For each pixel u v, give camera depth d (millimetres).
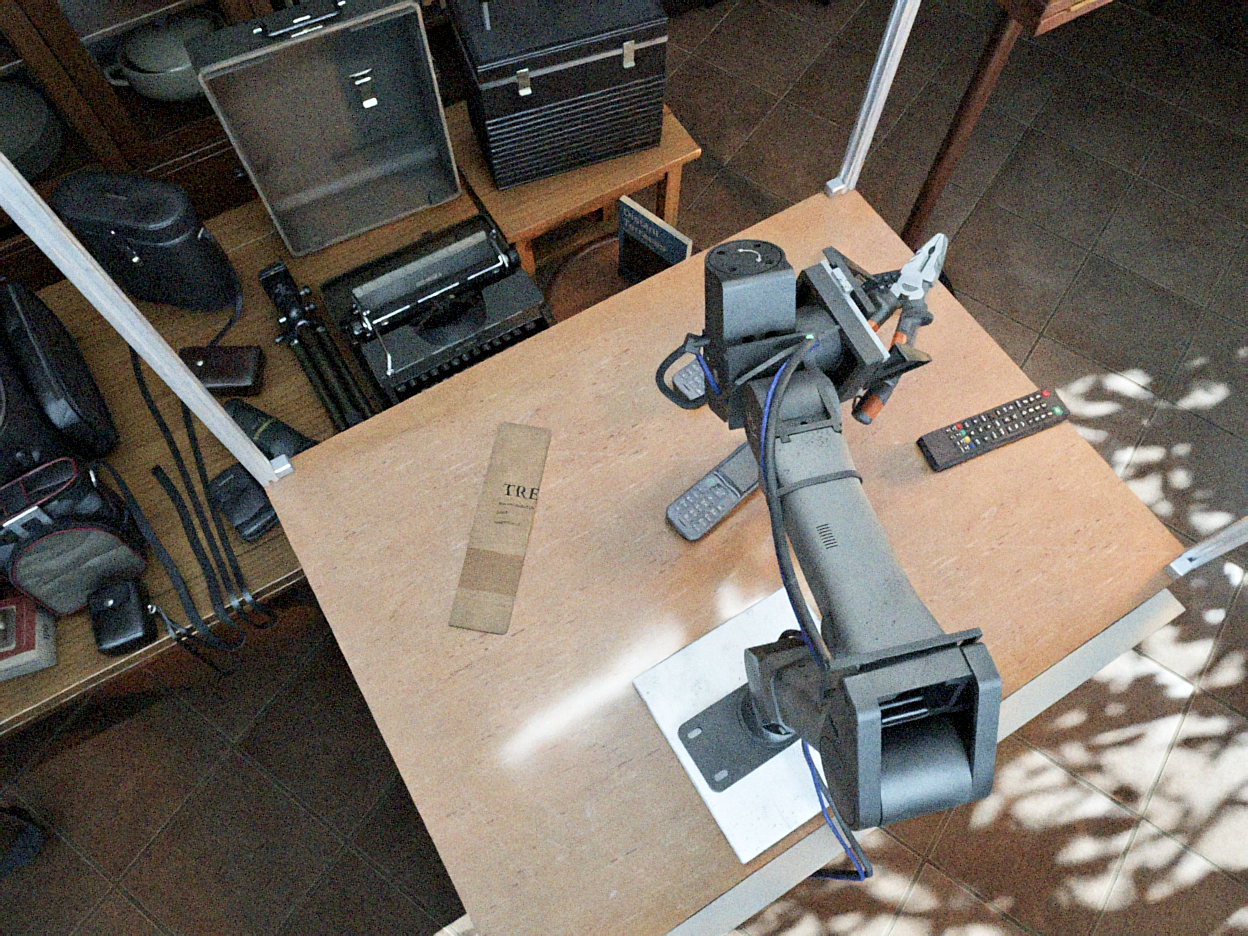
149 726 1755
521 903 846
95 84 1759
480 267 1452
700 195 2314
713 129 2407
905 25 971
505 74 1461
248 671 1800
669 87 2472
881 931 1605
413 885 1637
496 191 1697
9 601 1309
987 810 1689
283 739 1745
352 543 997
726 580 979
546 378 1086
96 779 1714
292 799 1699
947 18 2585
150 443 1475
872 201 2303
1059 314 2157
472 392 1078
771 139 2392
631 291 1139
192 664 1806
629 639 952
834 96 2457
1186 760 1727
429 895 1630
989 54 1487
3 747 1739
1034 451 1044
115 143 1887
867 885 1636
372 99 1566
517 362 1095
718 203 2301
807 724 652
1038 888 1634
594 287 1835
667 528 1004
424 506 1016
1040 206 2296
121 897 1629
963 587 975
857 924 1609
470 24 1470
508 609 961
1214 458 1996
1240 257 2228
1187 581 1877
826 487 576
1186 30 2564
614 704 923
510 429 1052
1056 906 1621
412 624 959
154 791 1705
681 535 990
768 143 2386
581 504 1017
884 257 1161
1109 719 1759
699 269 1153
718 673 923
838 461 586
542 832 872
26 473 1256
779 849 866
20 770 1721
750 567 985
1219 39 2532
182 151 1979
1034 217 2281
